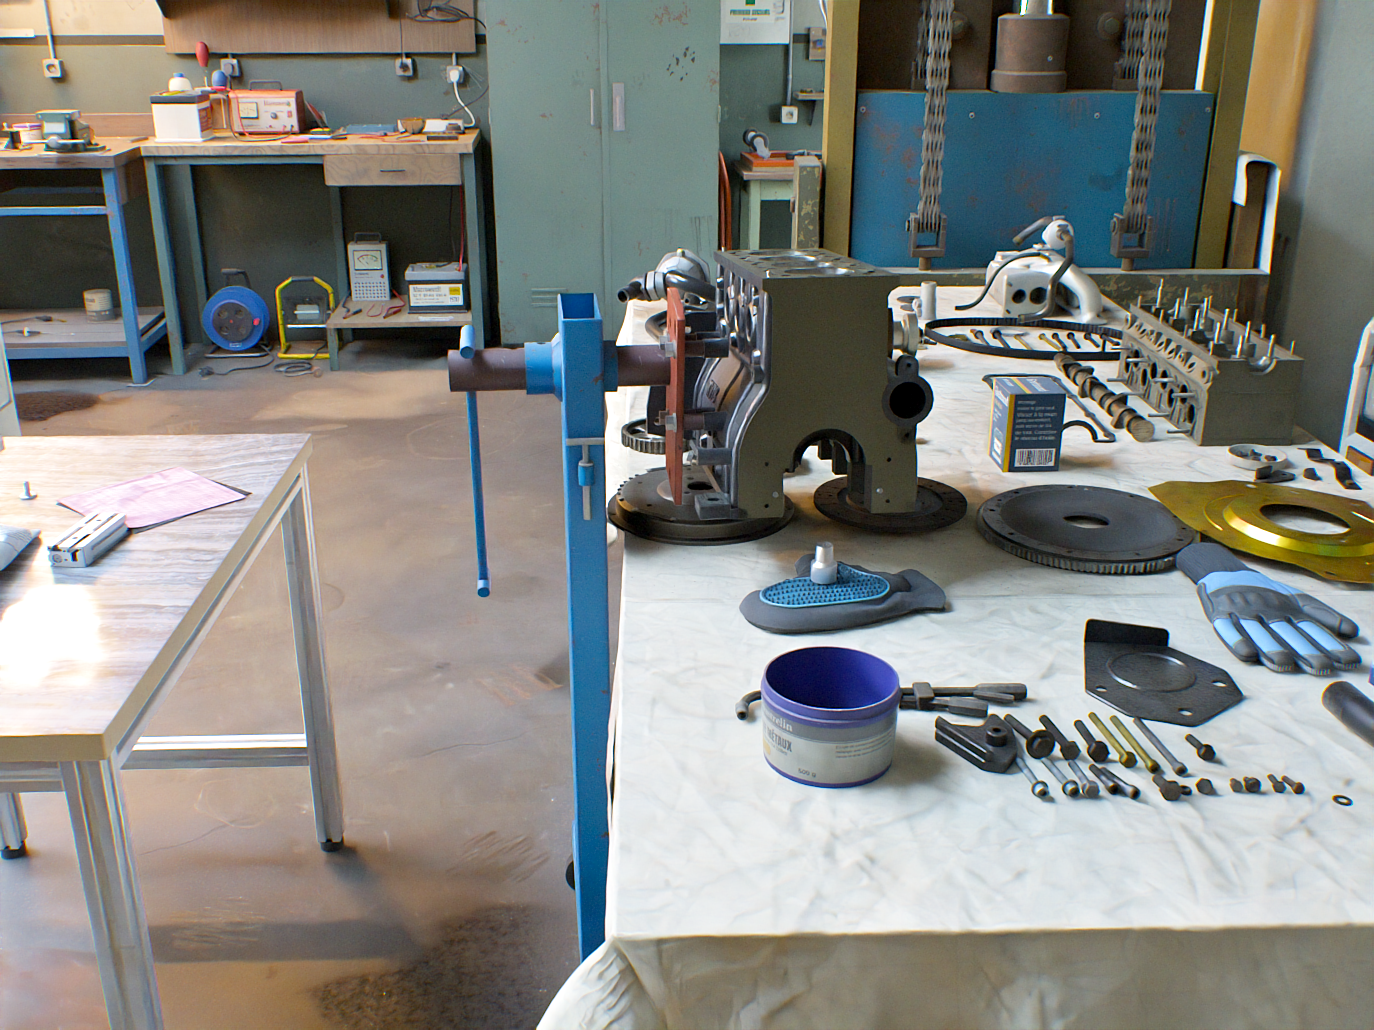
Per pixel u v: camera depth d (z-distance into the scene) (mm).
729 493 1630
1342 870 1113
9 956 2176
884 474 1573
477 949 2193
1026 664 1451
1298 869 1115
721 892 1086
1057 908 1066
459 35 5506
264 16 5422
